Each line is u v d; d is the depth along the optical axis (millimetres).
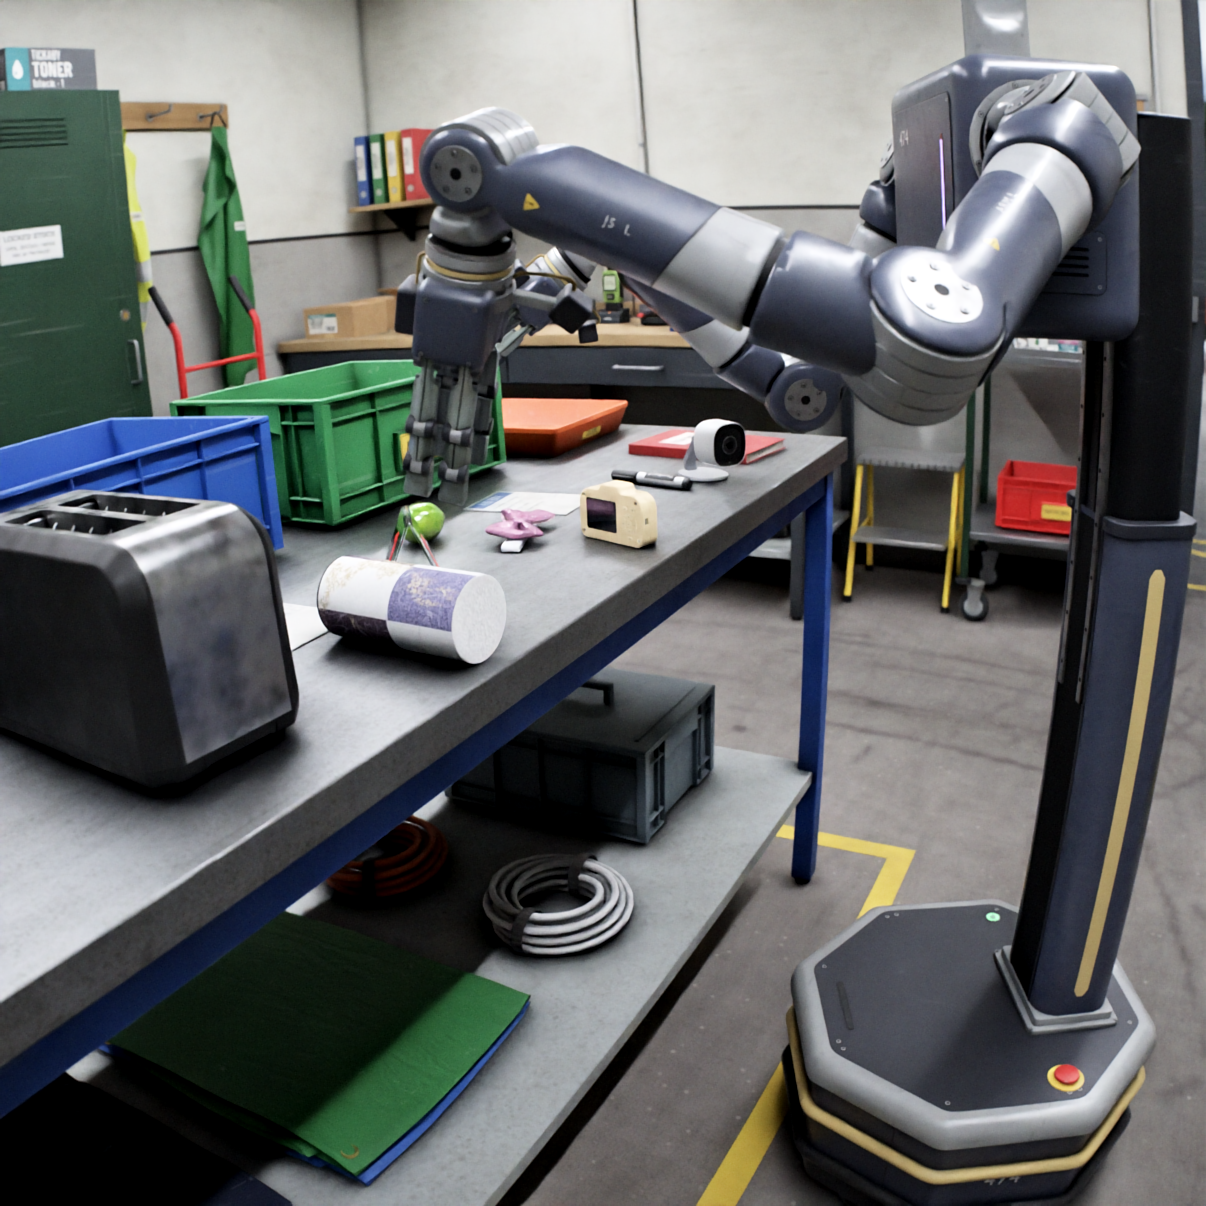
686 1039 1699
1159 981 1642
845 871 2110
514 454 1794
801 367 1296
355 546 1336
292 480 1434
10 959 569
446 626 910
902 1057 1247
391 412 1478
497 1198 1138
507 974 1510
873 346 625
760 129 3611
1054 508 3121
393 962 1501
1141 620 1052
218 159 3652
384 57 4302
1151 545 1022
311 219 4285
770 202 3695
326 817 757
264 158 4000
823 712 1962
